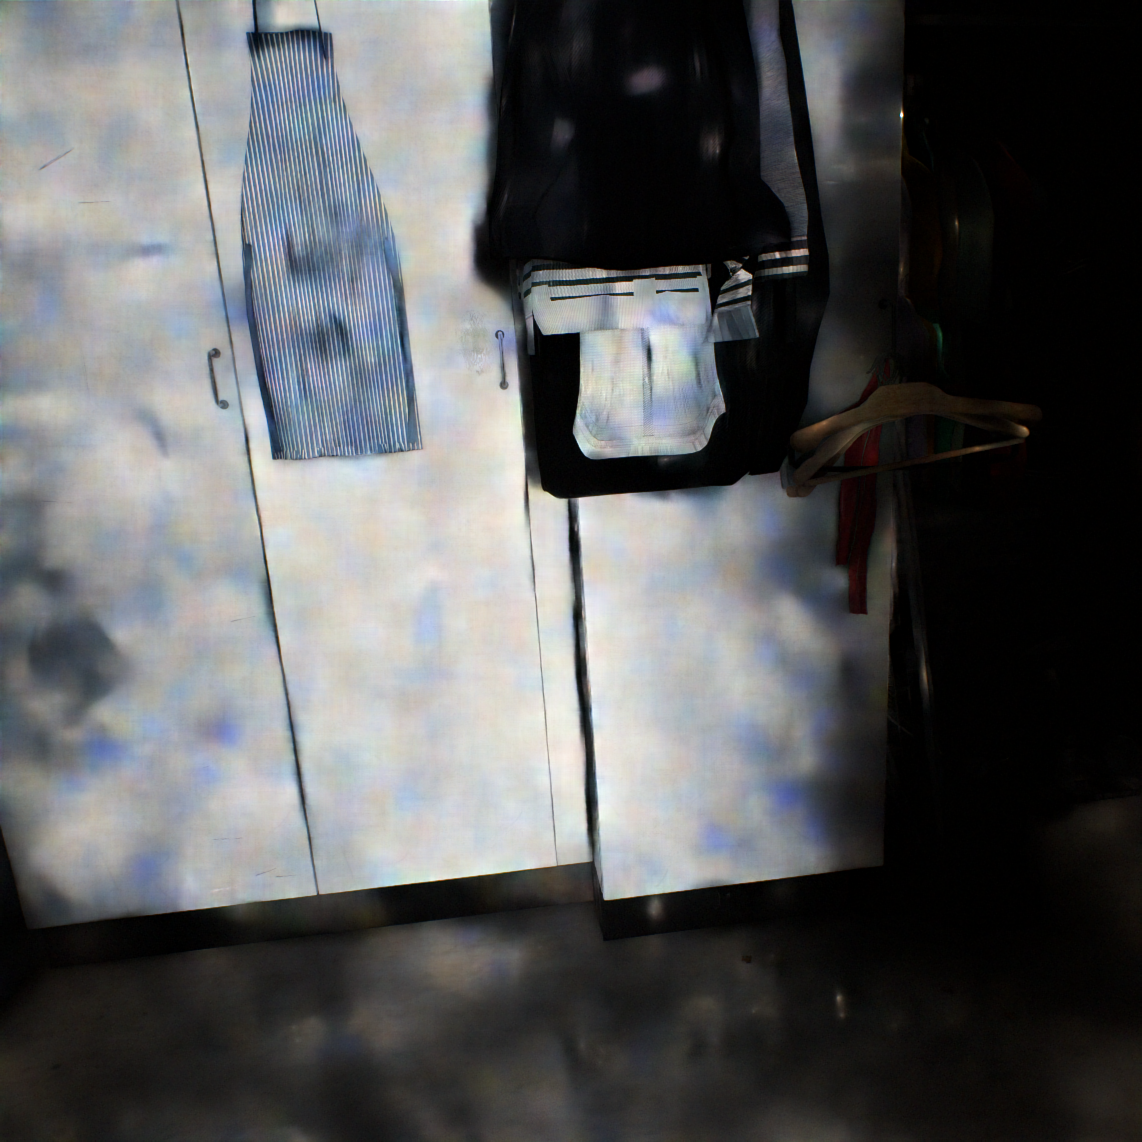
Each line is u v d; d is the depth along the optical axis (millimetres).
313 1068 1403
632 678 1503
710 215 1140
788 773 1581
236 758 1604
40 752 1561
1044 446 1567
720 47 1059
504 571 1575
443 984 1583
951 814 2056
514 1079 1352
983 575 2160
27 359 1404
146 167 1358
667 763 1549
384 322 1419
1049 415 1550
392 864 1690
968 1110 1237
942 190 1462
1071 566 2240
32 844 1600
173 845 1631
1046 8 1551
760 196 1101
